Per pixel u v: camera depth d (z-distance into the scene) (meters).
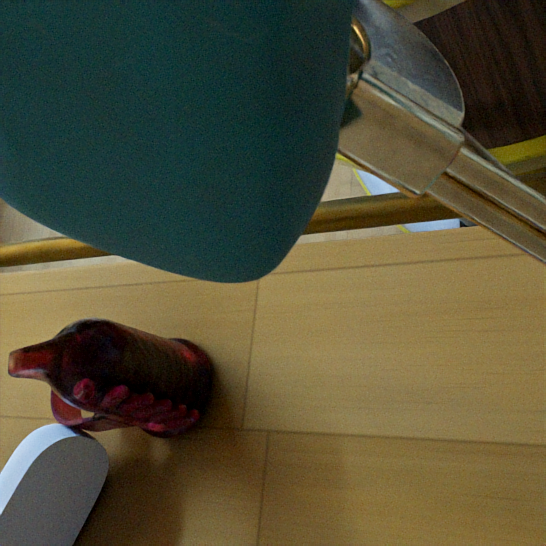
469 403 0.253
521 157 0.675
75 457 0.312
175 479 0.307
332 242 0.301
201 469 0.302
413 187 0.064
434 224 0.974
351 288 0.290
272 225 0.052
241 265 0.056
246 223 0.051
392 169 0.064
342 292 0.291
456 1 0.504
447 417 0.255
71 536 0.322
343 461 0.270
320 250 0.302
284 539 0.274
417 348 0.268
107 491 0.324
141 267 0.353
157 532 0.304
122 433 0.329
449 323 0.265
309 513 0.272
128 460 0.323
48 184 0.057
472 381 0.254
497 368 0.251
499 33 0.723
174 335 0.330
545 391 0.241
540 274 0.253
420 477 0.254
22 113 0.051
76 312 0.367
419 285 0.275
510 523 0.235
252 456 0.291
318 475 0.274
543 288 0.251
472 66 0.728
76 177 0.055
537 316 0.249
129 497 0.317
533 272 0.254
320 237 1.306
